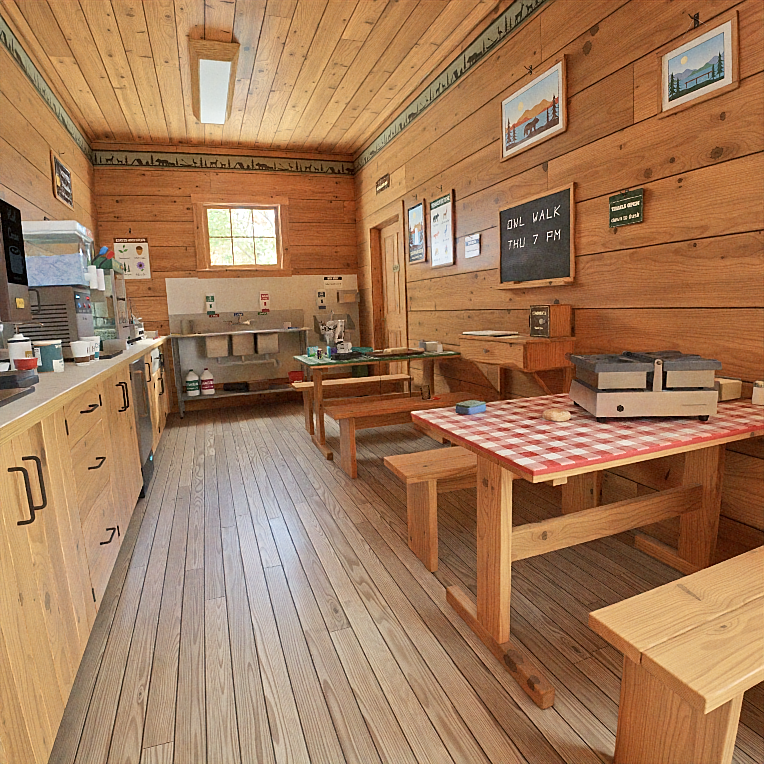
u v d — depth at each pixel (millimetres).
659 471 2165
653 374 1508
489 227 3298
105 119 4463
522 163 2894
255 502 2848
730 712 819
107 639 1630
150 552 2262
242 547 2297
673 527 2112
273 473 3356
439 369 4223
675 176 1951
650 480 2216
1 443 967
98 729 1248
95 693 1379
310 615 1758
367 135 5338
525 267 2950
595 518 1618
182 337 5089
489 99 3145
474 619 1612
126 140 5057
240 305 5718
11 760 866
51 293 2432
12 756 873
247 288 5721
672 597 1042
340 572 2050
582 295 2534
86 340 2433
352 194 6024
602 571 1961
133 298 5315
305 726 1264
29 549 1111
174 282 5432
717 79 1717
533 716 1265
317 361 3548
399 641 1599
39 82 3287
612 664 1437
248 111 4524
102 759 1154
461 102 3476
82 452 1662
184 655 1551
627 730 1052
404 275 4726
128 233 5212
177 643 1611
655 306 2113
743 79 1639
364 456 3674
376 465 3453
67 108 4049
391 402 3410
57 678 1176
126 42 3191
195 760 1159
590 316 2494
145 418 3150
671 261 2014
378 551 2220
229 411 5550
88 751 1176
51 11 2758
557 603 1765
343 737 1225
